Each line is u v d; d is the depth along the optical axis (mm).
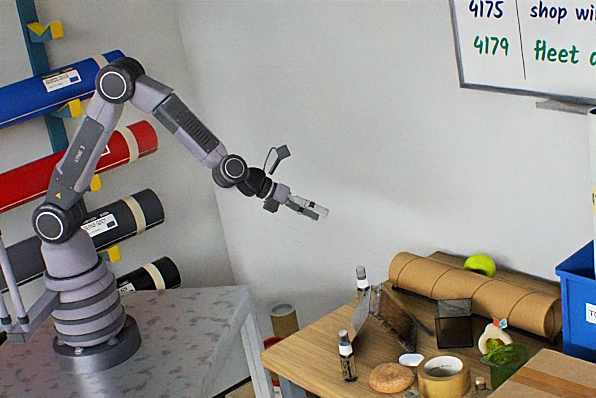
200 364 1821
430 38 1982
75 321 1828
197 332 1956
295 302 2890
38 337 2055
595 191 1543
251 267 3033
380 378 1681
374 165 2313
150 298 2162
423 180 2184
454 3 1869
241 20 2536
